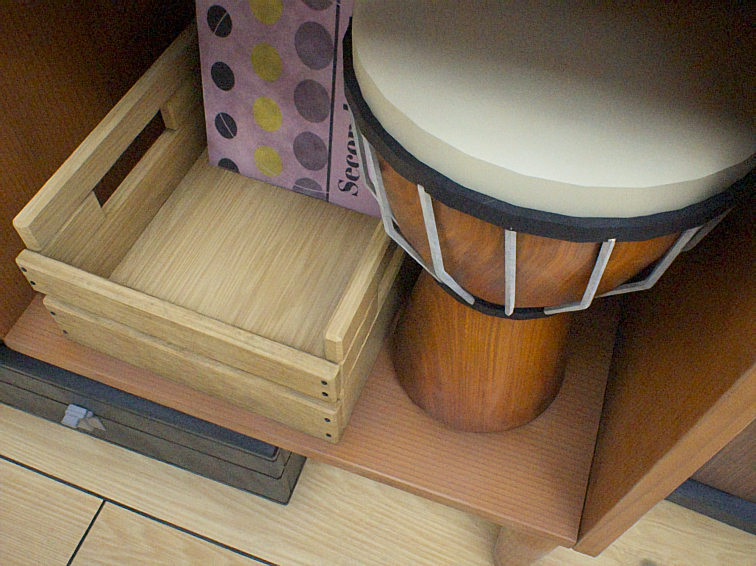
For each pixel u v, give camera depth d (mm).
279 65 526
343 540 625
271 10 498
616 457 429
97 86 562
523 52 280
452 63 275
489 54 279
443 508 643
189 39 552
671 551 625
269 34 512
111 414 589
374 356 526
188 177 612
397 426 508
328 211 593
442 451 498
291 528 630
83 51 533
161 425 567
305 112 546
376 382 528
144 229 579
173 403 520
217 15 517
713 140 254
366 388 525
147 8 595
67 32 509
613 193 248
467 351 441
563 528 469
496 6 297
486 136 252
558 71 274
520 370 449
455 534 630
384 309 502
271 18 502
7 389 638
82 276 451
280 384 465
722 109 264
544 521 472
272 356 422
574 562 618
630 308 533
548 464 494
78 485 647
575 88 268
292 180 597
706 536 633
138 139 642
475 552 622
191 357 476
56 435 674
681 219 261
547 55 279
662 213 261
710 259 355
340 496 648
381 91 270
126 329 486
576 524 471
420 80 269
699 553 624
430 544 625
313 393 440
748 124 259
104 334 501
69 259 496
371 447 499
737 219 329
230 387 488
